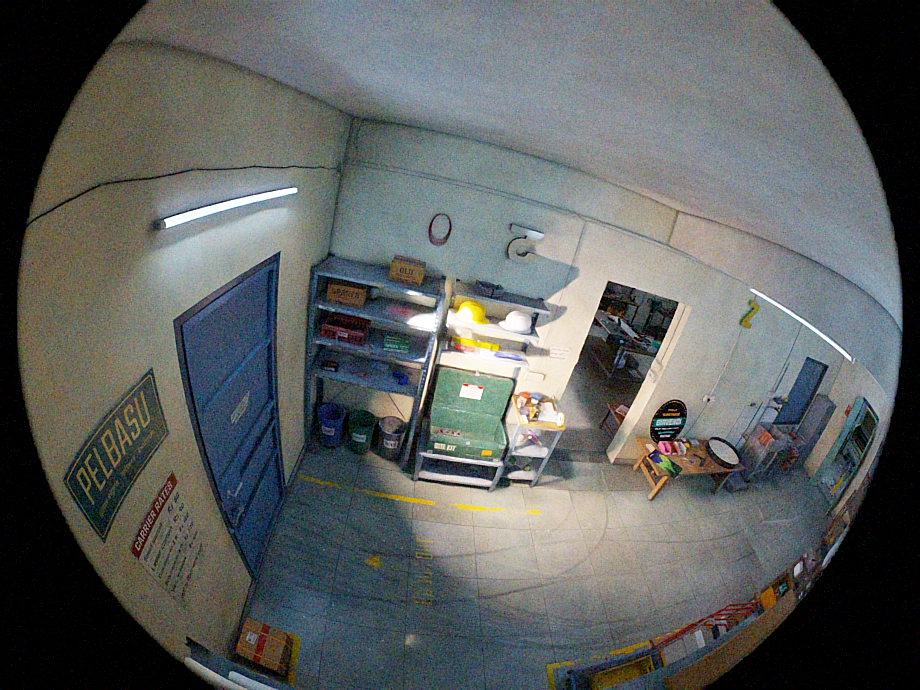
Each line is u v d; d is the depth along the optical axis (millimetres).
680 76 434
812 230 831
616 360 6357
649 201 2859
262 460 2146
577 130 1240
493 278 3111
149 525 752
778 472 4204
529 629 1992
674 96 535
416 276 2733
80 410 488
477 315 2981
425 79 1020
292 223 1978
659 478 3946
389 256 3003
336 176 2607
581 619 2087
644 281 3161
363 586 2121
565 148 1809
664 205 2872
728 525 3123
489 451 3171
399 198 2815
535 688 1443
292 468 2845
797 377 3876
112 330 652
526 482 3588
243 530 1773
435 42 646
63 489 291
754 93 330
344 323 3100
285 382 2421
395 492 3096
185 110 729
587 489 3624
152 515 790
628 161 1511
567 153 1982
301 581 1985
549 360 3455
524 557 2682
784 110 306
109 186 519
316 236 2513
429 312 3057
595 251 3038
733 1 148
